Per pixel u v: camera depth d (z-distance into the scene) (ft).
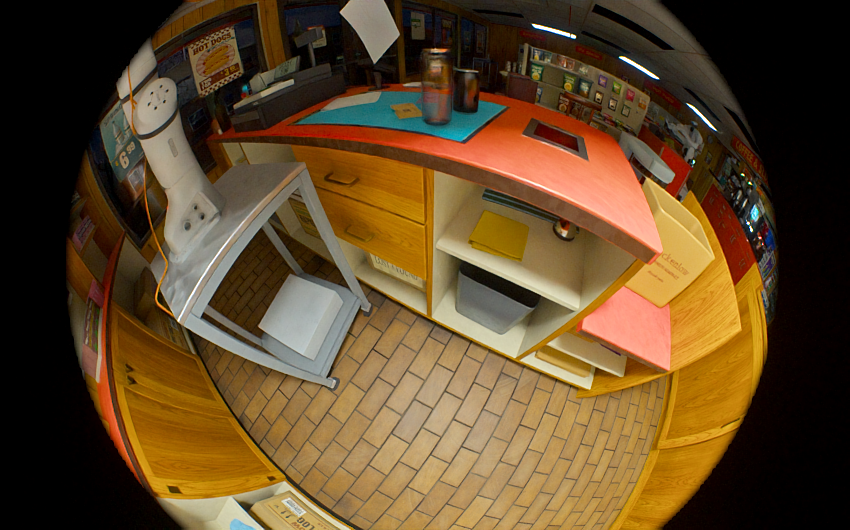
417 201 1.546
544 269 1.822
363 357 3.355
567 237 1.957
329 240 2.156
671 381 2.129
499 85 17.211
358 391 3.026
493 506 1.790
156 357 1.374
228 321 2.102
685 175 3.677
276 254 4.684
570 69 5.242
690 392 1.270
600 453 1.955
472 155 1.092
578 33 6.474
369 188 1.709
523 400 2.829
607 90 5.308
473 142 1.197
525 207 2.302
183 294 0.806
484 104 1.786
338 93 2.463
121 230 1.587
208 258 0.958
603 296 1.246
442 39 9.322
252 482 1.170
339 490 1.993
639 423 2.022
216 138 2.713
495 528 1.485
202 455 0.890
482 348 3.389
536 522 1.399
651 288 1.425
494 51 14.663
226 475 0.936
